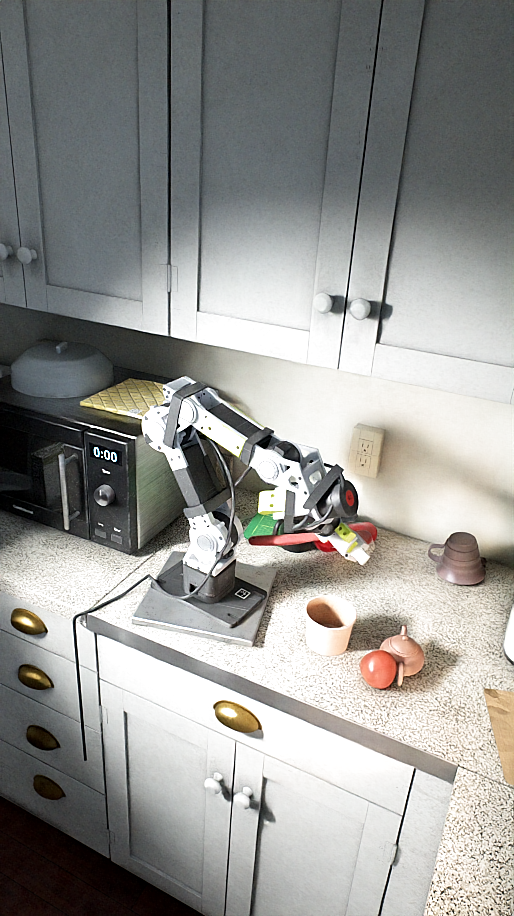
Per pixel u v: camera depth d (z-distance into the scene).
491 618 1.308
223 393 1.662
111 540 1.414
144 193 1.189
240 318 1.205
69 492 1.416
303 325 1.155
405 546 1.532
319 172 1.043
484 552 1.506
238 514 1.606
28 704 1.519
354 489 1.071
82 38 1.138
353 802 1.150
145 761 1.404
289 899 1.359
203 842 1.422
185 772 1.354
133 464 1.326
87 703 1.408
